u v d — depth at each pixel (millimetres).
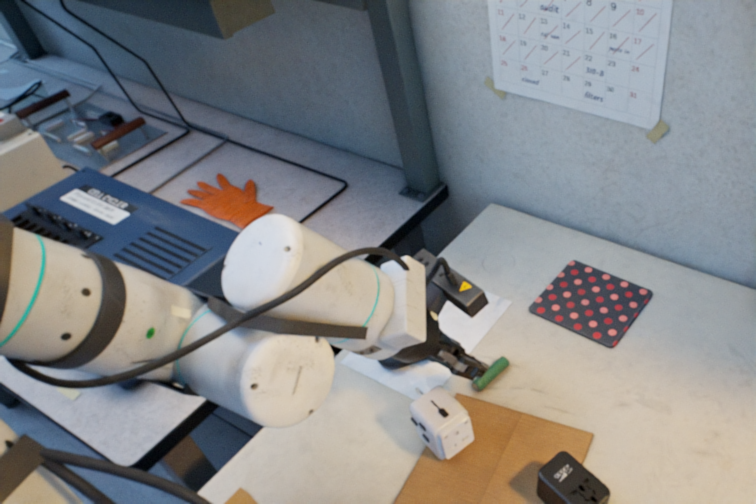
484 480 845
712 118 937
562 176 1160
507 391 951
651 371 966
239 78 1478
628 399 932
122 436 922
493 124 1165
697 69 901
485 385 947
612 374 965
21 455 392
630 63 947
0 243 488
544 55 1014
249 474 870
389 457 880
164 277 1006
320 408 942
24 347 522
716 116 932
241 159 1427
